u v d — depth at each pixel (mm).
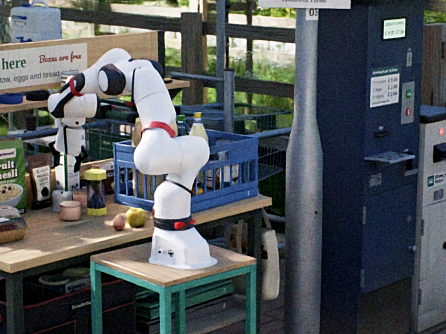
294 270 4776
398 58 4951
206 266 3601
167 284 3458
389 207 5063
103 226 4119
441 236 5388
